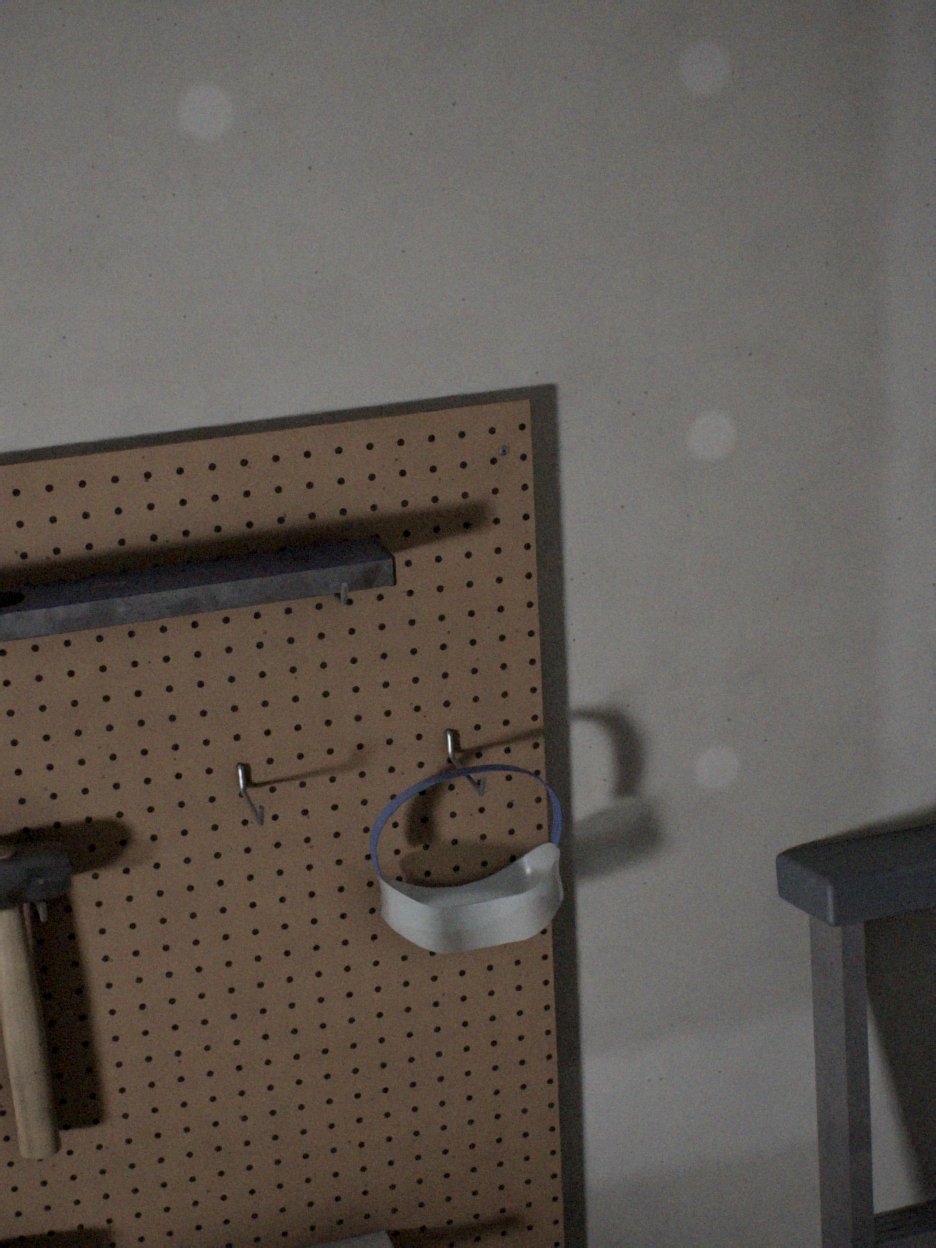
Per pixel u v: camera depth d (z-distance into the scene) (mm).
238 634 1761
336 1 1651
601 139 1745
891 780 2012
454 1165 1978
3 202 1627
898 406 1895
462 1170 1982
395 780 1841
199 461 1708
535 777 1811
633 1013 2010
